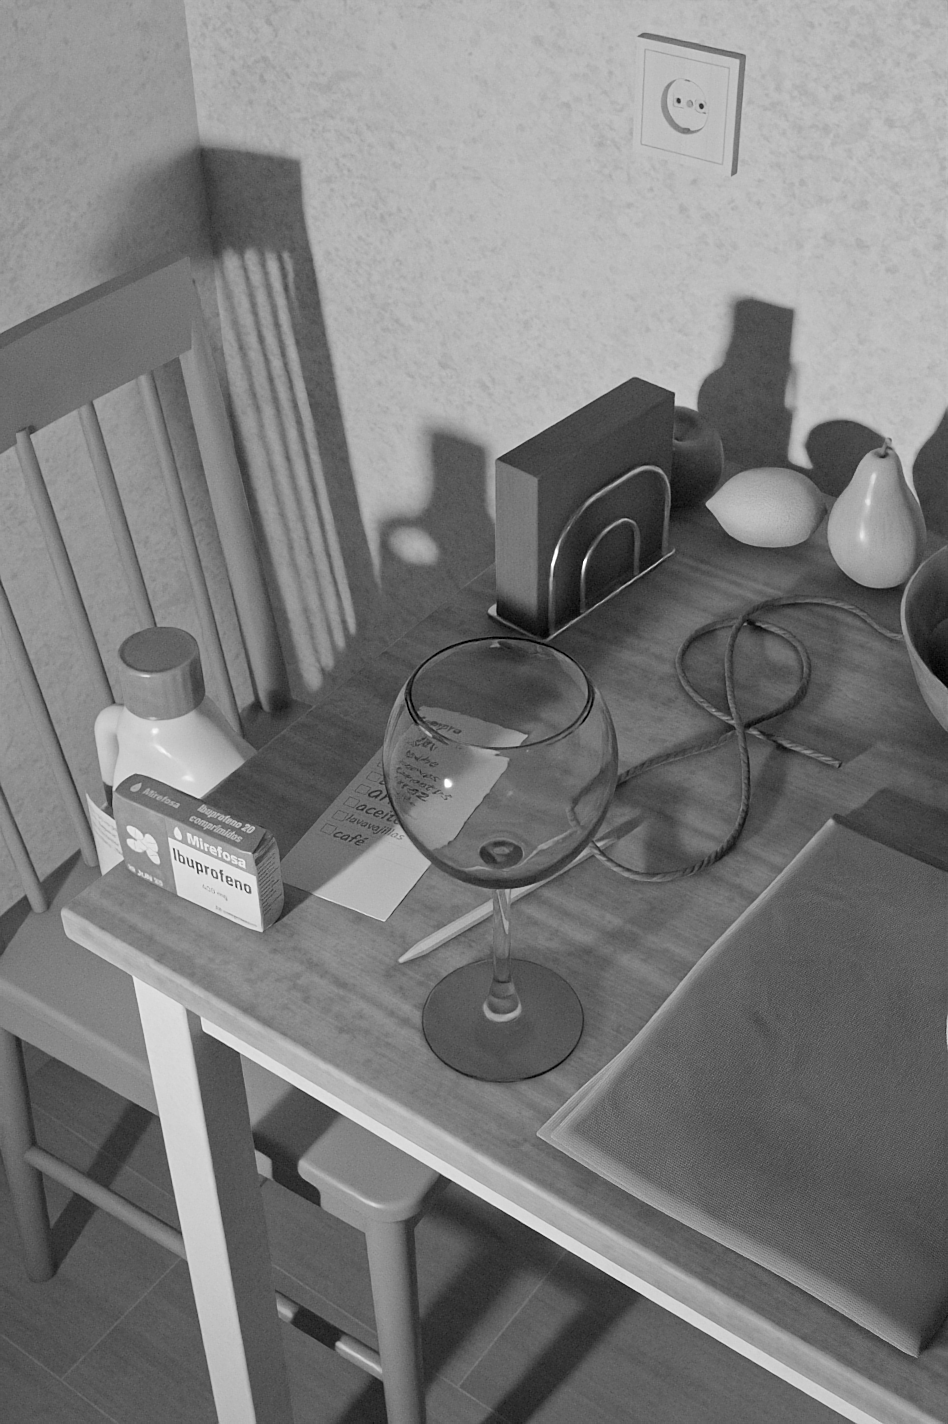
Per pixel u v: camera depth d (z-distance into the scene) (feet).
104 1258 5.748
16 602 5.461
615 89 4.432
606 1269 3.192
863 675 3.987
